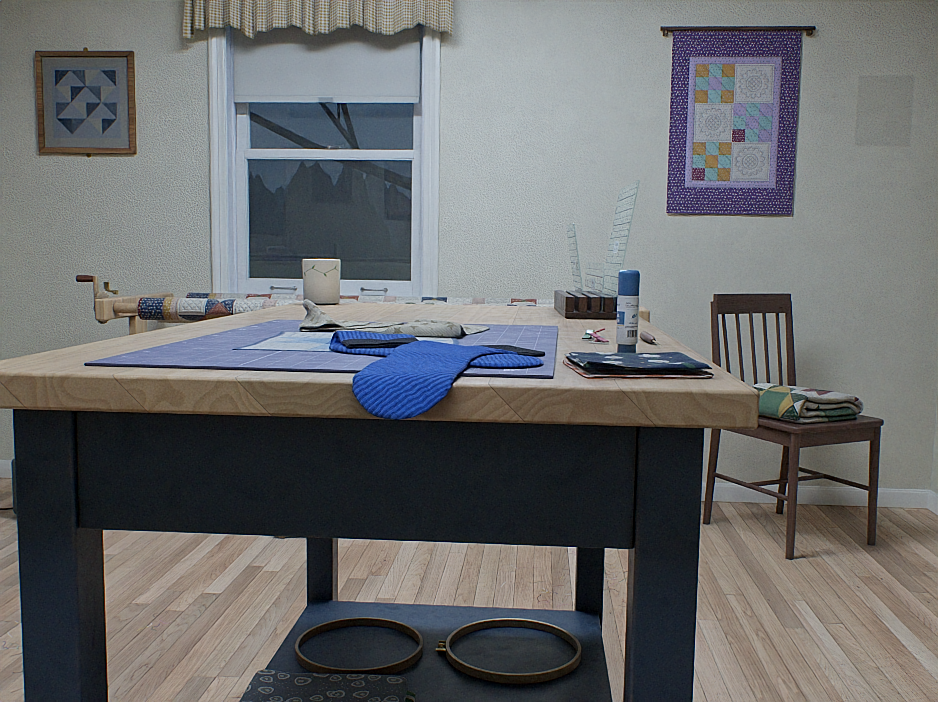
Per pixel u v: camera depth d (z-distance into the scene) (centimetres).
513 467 86.9
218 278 391.4
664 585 86.4
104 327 398.6
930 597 280.1
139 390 84.4
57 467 89.4
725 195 372.9
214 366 89.1
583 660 177.8
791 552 312.7
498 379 85.1
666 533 85.8
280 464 88.5
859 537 339.3
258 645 238.8
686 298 379.5
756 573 298.9
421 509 88.0
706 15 366.8
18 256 398.0
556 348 114.0
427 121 378.2
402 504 88.1
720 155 371.3
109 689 213.8
